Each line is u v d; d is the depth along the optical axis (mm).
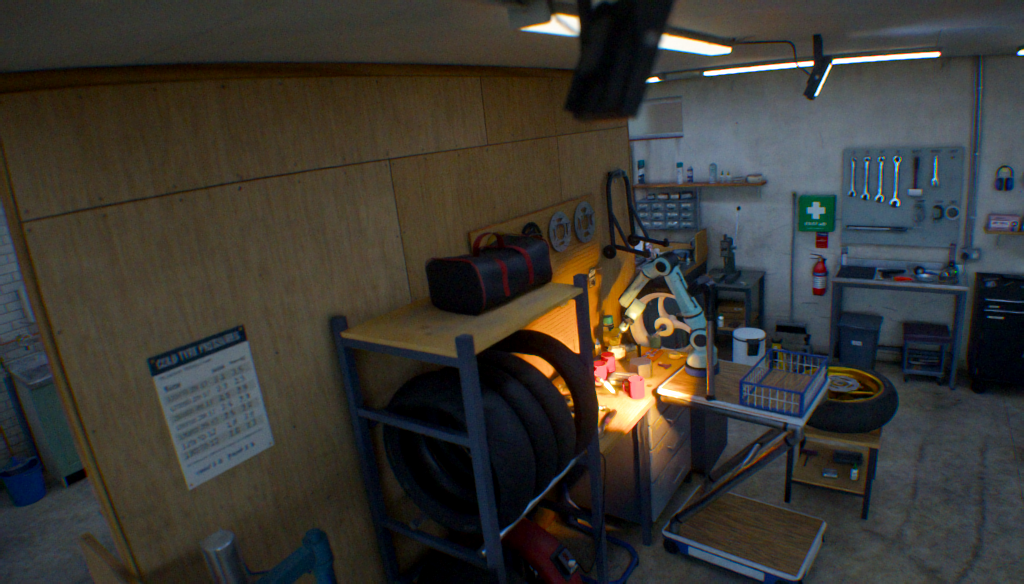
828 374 3494
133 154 1473
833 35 2488
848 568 2858
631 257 4101
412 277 2366
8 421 4280
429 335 1902
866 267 4913
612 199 3789
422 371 2456
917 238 4665
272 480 1901
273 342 1874
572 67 3167
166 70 1517
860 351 4816
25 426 4348
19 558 3380
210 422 1710
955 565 2749
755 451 3021
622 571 3044
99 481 1447
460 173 2557
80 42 1086
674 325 3793
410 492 2175
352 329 2039
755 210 5367
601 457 2554
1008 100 4060
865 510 3174
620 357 3492
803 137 4967
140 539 1545
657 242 3863
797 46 2940
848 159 4791
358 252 2132
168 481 1610
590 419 2300
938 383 4535
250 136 1750
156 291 1556
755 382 2809
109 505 1470
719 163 5424
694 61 3481
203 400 1688
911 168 4547
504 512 1920
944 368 4563
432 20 1437
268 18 1180
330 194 2012
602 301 3784
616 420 2816
